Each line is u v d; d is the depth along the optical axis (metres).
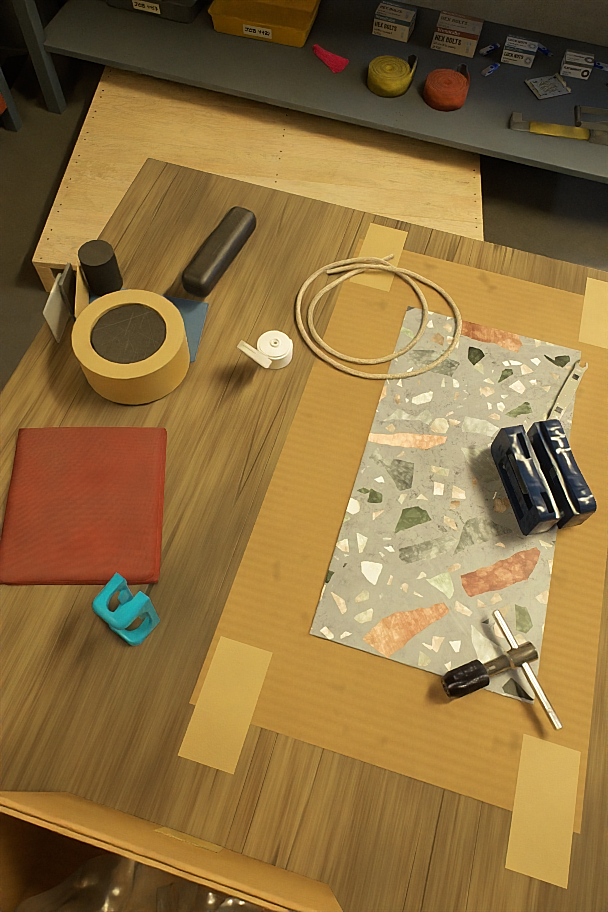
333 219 0.818
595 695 0.570
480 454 0.670
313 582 0.604
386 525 0.631
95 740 0.537
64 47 1.985
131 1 2.050
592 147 1.877
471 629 0.588
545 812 0.526
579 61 1.986
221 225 0.747
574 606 0.604
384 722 0.552
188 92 2.068
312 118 2.036
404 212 1.866
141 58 1.976
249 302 0.752
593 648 0.587
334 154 1.965
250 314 0.744
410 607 0.595
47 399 0.683
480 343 0.735
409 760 0.539
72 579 0.591
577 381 0.711
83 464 0.643
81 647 0.570
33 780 0.522
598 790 0.536
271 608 0.592
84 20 2.051
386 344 0.732
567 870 0.508
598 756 0.548
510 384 0.712
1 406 0.676
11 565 0.594
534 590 0.607
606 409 0.705
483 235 2.004
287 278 0.771
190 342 0.720
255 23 1.985
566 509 0.609
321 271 0.772
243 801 0.522
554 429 0.631
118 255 0.776
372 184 1.913
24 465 0.641
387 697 0.561
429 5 2.186
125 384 0.646
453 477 0.657
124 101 2.035
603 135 1.861
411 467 0.660
